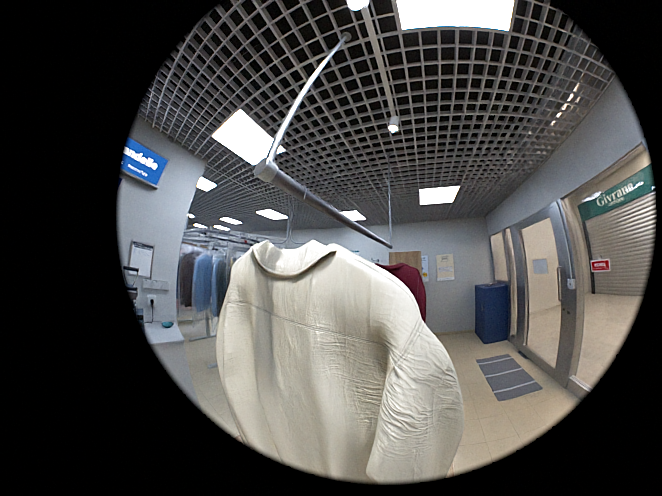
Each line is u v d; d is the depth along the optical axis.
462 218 3.532
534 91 1.023
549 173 1.234
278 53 0.792
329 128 1.829
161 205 0.610
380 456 0.057
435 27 0.418
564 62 0.335
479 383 1.117
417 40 0.837
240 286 0.218
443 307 3.014
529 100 1.156
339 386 0.145
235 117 0.768
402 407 0.097
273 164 0.195
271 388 0.142
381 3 0.541
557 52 0.308
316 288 0.186
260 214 3.054
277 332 0.182
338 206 2.810
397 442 0.069
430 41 0.833
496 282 2.598
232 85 0.536
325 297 0.182
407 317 0.156
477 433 0.448
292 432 0.104
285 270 0.205
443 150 2.287
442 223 3.611
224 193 1.931
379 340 0.160
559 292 1.008
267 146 1.158
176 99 0.380
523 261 1.882
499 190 2.136
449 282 3.162
